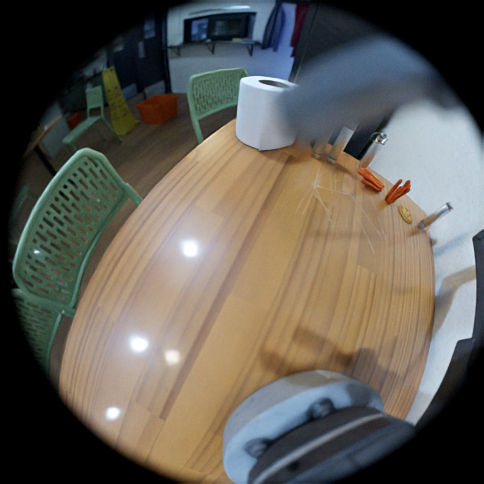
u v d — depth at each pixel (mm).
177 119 1533
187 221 190
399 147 490
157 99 1429
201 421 101
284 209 216
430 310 185
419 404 96
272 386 120
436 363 122
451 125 170
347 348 153
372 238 221
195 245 179
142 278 155
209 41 974
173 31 864
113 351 114
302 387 102
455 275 164
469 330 87
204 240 183
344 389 95
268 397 103
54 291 200
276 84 203
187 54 1293
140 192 1055
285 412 84
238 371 133
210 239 185
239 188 220
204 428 97
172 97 1388
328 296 176
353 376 138
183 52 1256
